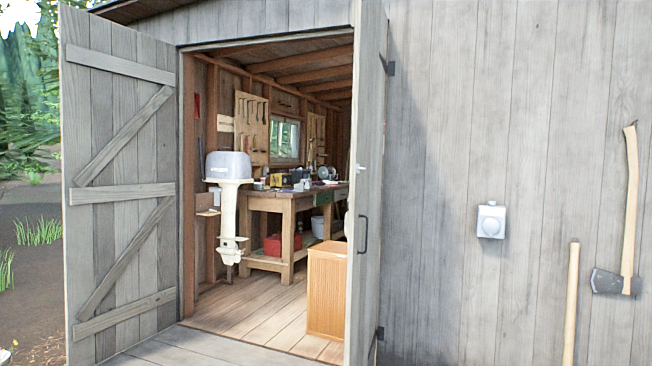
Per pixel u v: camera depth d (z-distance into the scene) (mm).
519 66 1720
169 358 2213
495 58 1758
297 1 2142
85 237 2003
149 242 2390
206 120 3355
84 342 2031
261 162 4056
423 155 1914
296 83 4746
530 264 1750
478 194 1821
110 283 2138
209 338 2469
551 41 1666
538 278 1745
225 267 3733
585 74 1623
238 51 3173
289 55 3625
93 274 2056
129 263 2263
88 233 2017
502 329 1814
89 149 1997
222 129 3570
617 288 1600
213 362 2183
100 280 2096
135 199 2277
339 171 6433
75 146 1928
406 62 1920
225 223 3181
